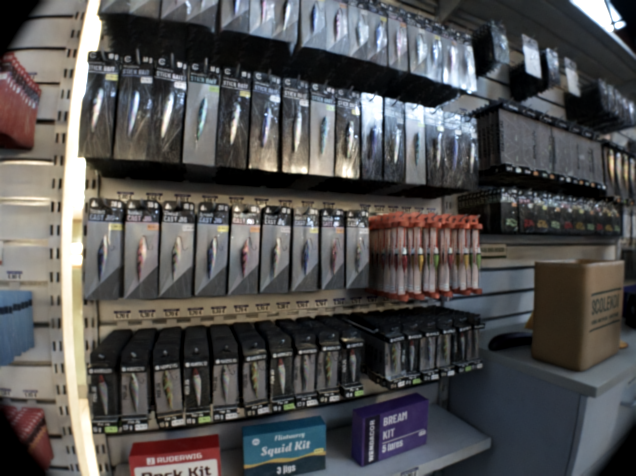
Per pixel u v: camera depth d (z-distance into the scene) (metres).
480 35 0.944
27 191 0.608
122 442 0.668
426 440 0.787
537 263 0.794
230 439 0.763
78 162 2.106
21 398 0.585
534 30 1.111
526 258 1.189
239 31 0.621
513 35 1.180
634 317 0.992
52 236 0.617
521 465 0.745
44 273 0.620
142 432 0.689
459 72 0.851
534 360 0.782
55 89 0.628
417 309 0.954
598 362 0.718
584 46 1.181
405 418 0.756
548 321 0.762
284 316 0.821
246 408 0.587
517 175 0.933
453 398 0.996
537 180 0.986
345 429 0.865
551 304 0.758
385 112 0.735
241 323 0.774
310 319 0.801
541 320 0.777
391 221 0.782
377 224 0.862
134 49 0.671
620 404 0.695
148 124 0.546
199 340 0.612
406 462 0.715
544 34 1.126
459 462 0.948
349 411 0.890
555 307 0.748
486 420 0.868
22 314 0.567
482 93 1.114
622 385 0.694
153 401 0.592
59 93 0.620
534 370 0.741
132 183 0.693
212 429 0.747
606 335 0.737
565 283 0.727
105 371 0.499
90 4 0.648
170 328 0.712
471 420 0.920
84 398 2.076
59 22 0.622
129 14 0.541
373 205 0.929
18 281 0.598
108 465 0.640
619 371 0.654
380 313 0.880
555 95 1.302
